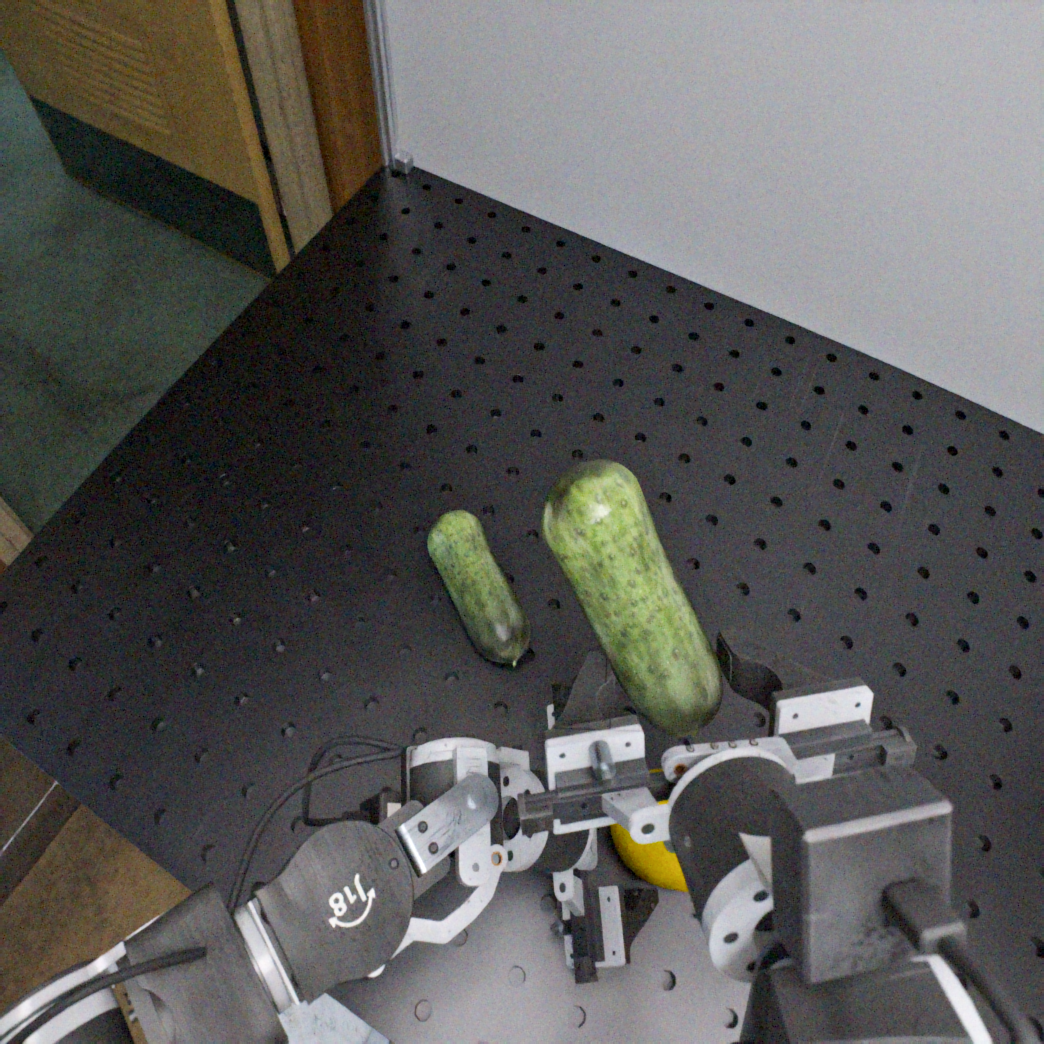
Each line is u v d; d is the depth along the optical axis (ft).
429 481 2.473
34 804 3.647
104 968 1.102
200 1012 1.070
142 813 1.942
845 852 0.608
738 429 2.609
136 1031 3.717
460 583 2.125
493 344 2.780
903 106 2.139
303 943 1.126
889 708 2.128
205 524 2.374
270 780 1.994
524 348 2.774
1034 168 2.074
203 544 2.338
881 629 2.248
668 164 2.667
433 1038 1.715
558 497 1.188
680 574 2.324
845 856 0.608
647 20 2.346
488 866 1.299
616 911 1.582
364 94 4.901
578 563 1.185
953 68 2.007
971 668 2.192
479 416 2.612
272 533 2.363
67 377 5.813
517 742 2.057
